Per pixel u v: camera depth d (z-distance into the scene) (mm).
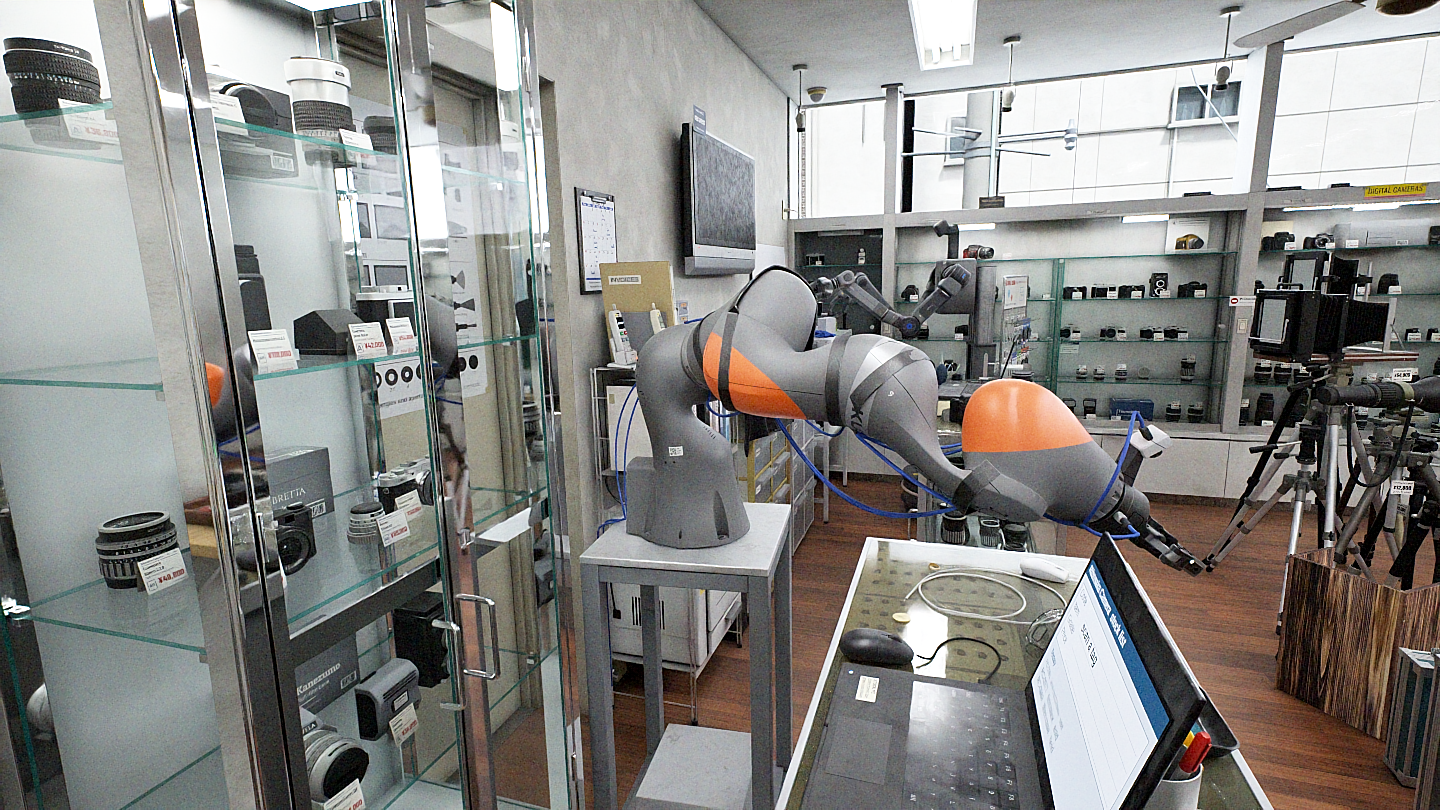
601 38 2219
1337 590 2213
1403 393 2447
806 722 810
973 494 832
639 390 1416
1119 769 539
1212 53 3922
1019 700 816
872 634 931
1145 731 522
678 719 2295
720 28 3279
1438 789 1639
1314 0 3195
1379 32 3685
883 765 713
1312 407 2948
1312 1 3206
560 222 2043
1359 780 1983
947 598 1112
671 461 1415
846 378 916
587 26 2136
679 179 2869
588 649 1413
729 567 1313
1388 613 2097
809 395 945
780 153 4442
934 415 904
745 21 3198
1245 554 3508
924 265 4753
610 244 2298
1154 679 540
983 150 6012
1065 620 780
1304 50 3903
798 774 730
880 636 928
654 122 2618
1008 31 3439
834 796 673
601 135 2239
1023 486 810
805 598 3126
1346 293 3038
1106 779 553
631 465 1485
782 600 1668
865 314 4938
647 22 2533
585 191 2131
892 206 4465
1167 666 529
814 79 4167
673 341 1379
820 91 4346
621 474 2213
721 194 3070
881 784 687
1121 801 518
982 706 805
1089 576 759
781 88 4346
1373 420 3109
